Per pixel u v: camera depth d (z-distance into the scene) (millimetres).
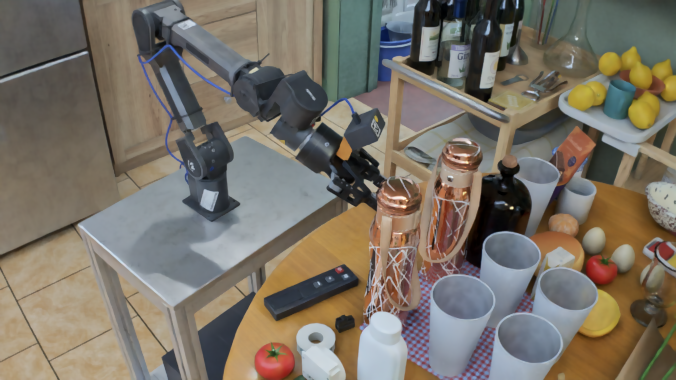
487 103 1538
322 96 908
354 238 1126
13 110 1822
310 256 1082
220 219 1212
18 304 1911
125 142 2452
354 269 1059
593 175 2100
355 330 948
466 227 932
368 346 790
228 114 2753
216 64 973
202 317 1915
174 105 1118
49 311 1895
